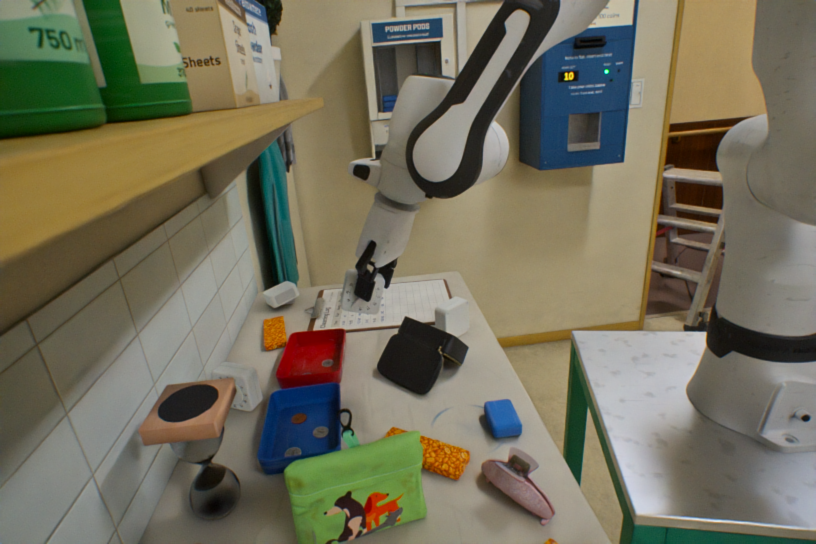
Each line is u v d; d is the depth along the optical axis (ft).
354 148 6.436
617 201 7.069
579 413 2.899
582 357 2.541
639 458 1.846
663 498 1.664
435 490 1.803
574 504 1.688
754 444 1.862
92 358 1.526
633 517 1.636
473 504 1.727
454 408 2.254
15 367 1.201
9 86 0.569
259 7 2.107
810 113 1.451
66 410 1.375
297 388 2.342
